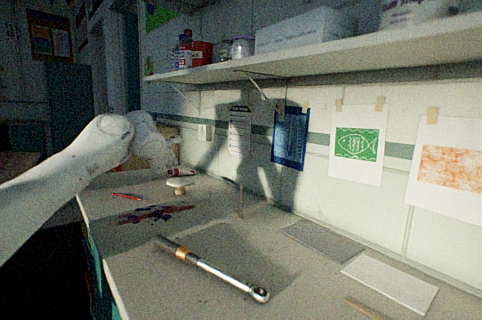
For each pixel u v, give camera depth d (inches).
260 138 37.85
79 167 18.57
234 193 40.47
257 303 17.98
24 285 62.49
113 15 102.06
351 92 26.26
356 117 26.01
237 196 39.18
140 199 35.69
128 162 54.11
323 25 20.11
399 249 23.91
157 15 64.08
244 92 39.86
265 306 17.74
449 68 19.95
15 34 161.10
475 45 14.60
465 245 20.13
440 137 20.69
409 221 23.04
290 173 33.79
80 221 95.40
